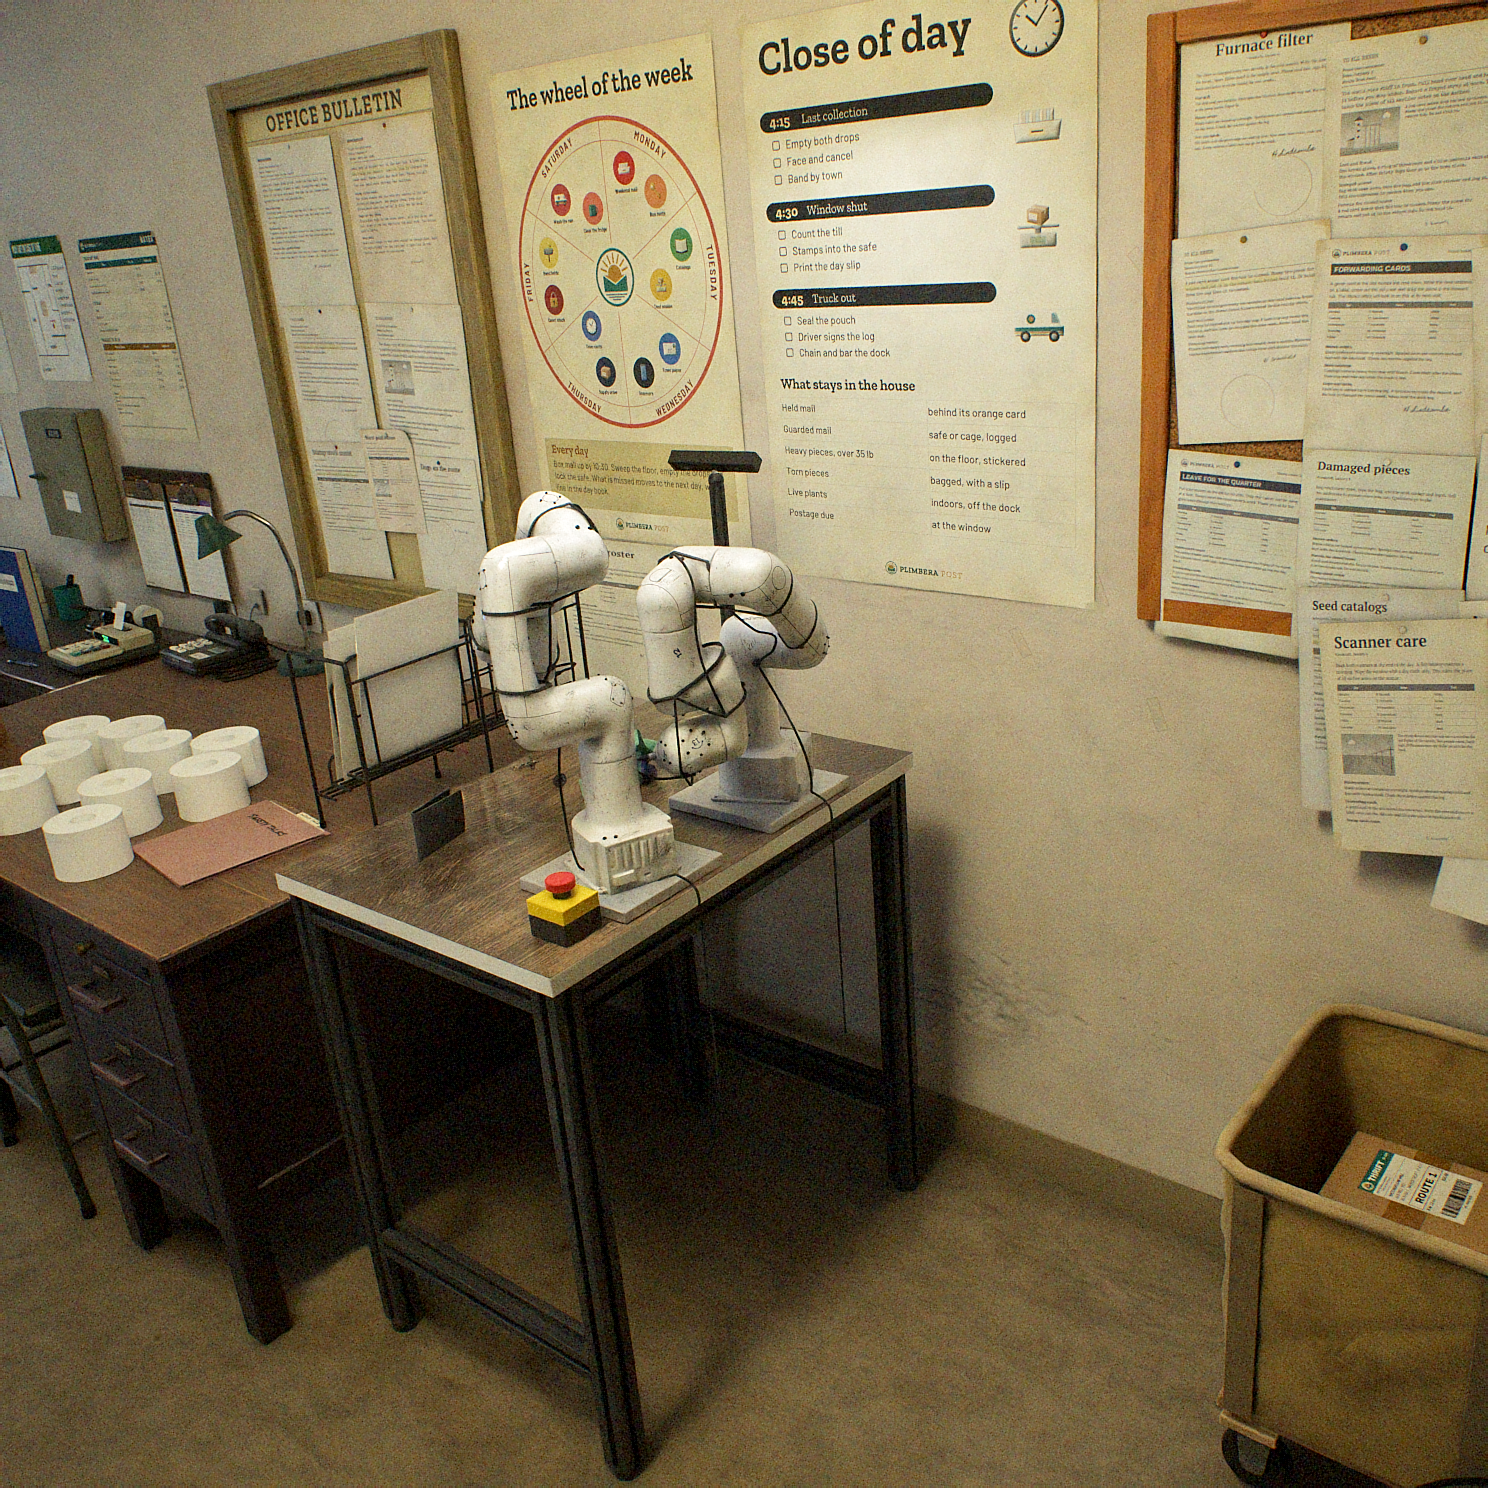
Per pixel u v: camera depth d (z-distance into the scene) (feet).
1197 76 5.928
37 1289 8.416
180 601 13.373
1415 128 5.470
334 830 8.186
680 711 6.322
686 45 7.587
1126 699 7.200
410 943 6.346
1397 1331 5.531
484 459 9.745
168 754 8.912
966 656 7.751
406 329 9.794
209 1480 6.993
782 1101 9.612
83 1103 10.270
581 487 9.269
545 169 8.541
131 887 7.668
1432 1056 6.599
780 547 8.342
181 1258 8.584
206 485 12.244
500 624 5.803
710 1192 8.777
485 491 9.853
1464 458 5.733
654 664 6.228
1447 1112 6.626
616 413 8.837
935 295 7.120
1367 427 5.947
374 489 10.639
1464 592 5.886
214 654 11.483
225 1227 7.596
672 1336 7.667
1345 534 6.144
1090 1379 7.149
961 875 8.293
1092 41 6.202
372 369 10.218
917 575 7.770
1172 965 7.554
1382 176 5.601
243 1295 7.776
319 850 7.932
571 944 5.928
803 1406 7.142
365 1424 7.256
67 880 7.796
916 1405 7.088
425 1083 8.467
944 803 8.195
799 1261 8.136
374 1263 7.747
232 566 12.529
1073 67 6.294
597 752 6.156
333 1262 8.445
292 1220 8.842
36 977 8.885
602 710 6.067
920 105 6.828
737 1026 9.242
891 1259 8.088
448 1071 8.587
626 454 8.901
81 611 14.202
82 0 11.134
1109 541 6.968
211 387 11.780
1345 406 5.976
